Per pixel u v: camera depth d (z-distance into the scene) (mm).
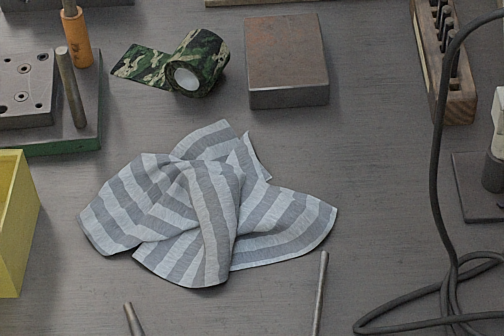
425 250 824
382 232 839
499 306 783
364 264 817
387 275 808
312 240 827
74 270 827
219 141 899
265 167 896
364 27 1022
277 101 938
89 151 921
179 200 854
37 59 954
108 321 791
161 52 1010
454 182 873
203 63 932
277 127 930
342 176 884
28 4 1061
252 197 841
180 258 829
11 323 794
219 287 808
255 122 936
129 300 804
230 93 965
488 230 835
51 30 1044
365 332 765
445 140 908
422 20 971
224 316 789
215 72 945
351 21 1030
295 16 994
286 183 882
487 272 805
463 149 899
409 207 856
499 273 804
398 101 945
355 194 869
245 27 986
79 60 963
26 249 833
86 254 838
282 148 911
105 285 815
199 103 957
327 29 1023
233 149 898
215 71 945
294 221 825
